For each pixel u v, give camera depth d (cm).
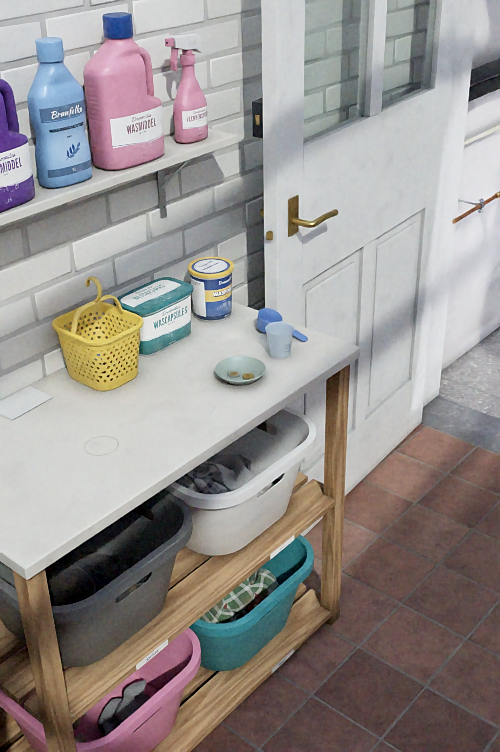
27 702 177.0
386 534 282.9
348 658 240.9
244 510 204.6
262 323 213.8
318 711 226.4
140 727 200.1
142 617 190.5
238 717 225.2
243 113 224.3
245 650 228.4
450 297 352.6
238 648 225.3
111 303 210.2
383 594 260.9
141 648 188.2
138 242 210.3
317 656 241.4
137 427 182.7
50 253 191.8
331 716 225.0
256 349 209.6
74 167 177.1
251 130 228.4
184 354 208.2
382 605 257.0
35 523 157.6
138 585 193.2
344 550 277.1
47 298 194.7
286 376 198.9
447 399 349.6
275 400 190.5
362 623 251.3
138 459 173.3
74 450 176.3
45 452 175.9
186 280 227.5
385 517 289.9
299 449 209.9
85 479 168.2
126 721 192.1
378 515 290.9
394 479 307.0
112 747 189.3
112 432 181.4
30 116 171.0
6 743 214.5
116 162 184.6
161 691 198.7
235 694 225.0
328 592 245.8
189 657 211.4
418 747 216.9
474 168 333.5
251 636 226.8
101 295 190.3
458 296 357.8
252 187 235.7
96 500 162.8
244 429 183.9
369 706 227.3
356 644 245.0
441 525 286.1
